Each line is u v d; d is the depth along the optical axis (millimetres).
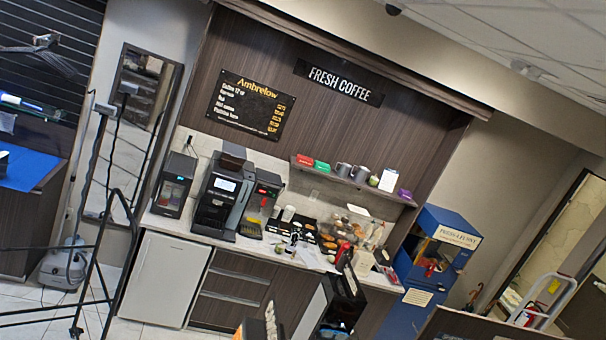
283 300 3264
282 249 3064
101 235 2494
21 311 1912
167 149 2959
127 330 3015
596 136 3212
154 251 2864
